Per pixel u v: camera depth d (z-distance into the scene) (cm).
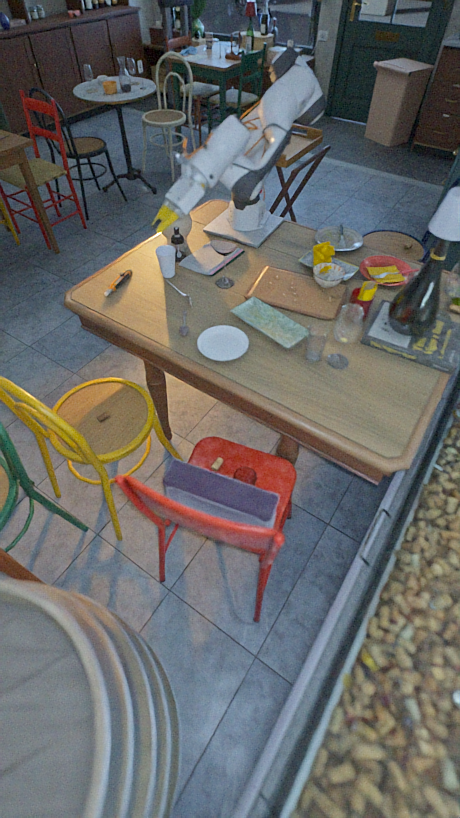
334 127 488.4
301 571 163.2
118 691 67.9
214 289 155.3
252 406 131.5
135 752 66.8
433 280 120.7
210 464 140.3
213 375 127.0
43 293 278.0
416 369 129.2
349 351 134.2
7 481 136.8
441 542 111.6
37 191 274.0
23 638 72.2
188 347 134.9
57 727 64.4
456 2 387.2
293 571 163.2
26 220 341.4
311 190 380.4
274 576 162.0
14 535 171.8
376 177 399.5
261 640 147.9
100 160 421.7
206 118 498.3
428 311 125.9
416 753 83.5
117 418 153.2
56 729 64.3
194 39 491.3
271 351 134.0
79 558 165.9
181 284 157.2
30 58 416.5
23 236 325.1
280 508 130.3
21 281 286.6
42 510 178.9
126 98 306.4
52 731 64.1
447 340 133.5
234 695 137.7
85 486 186.4
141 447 199.9
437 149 427.8
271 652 145.5
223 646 146.6
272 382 125.3
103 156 428.3
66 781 60.5
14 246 315.6
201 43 489.6
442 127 409.2
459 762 81.9
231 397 135.2
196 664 143.1
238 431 206.4
